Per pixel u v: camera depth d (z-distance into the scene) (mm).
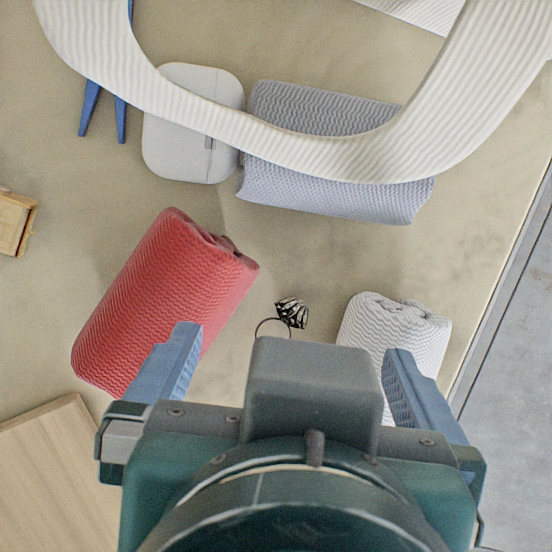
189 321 294
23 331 356
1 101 327
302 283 371
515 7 168
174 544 119
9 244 324
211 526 119
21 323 355
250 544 125
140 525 155
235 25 333
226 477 141
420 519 130
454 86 183
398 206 319
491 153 367
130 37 190
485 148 366
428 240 375
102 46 196
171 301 308
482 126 193
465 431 1439
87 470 366
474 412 1430
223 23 332
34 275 350
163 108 229
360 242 369
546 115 366
